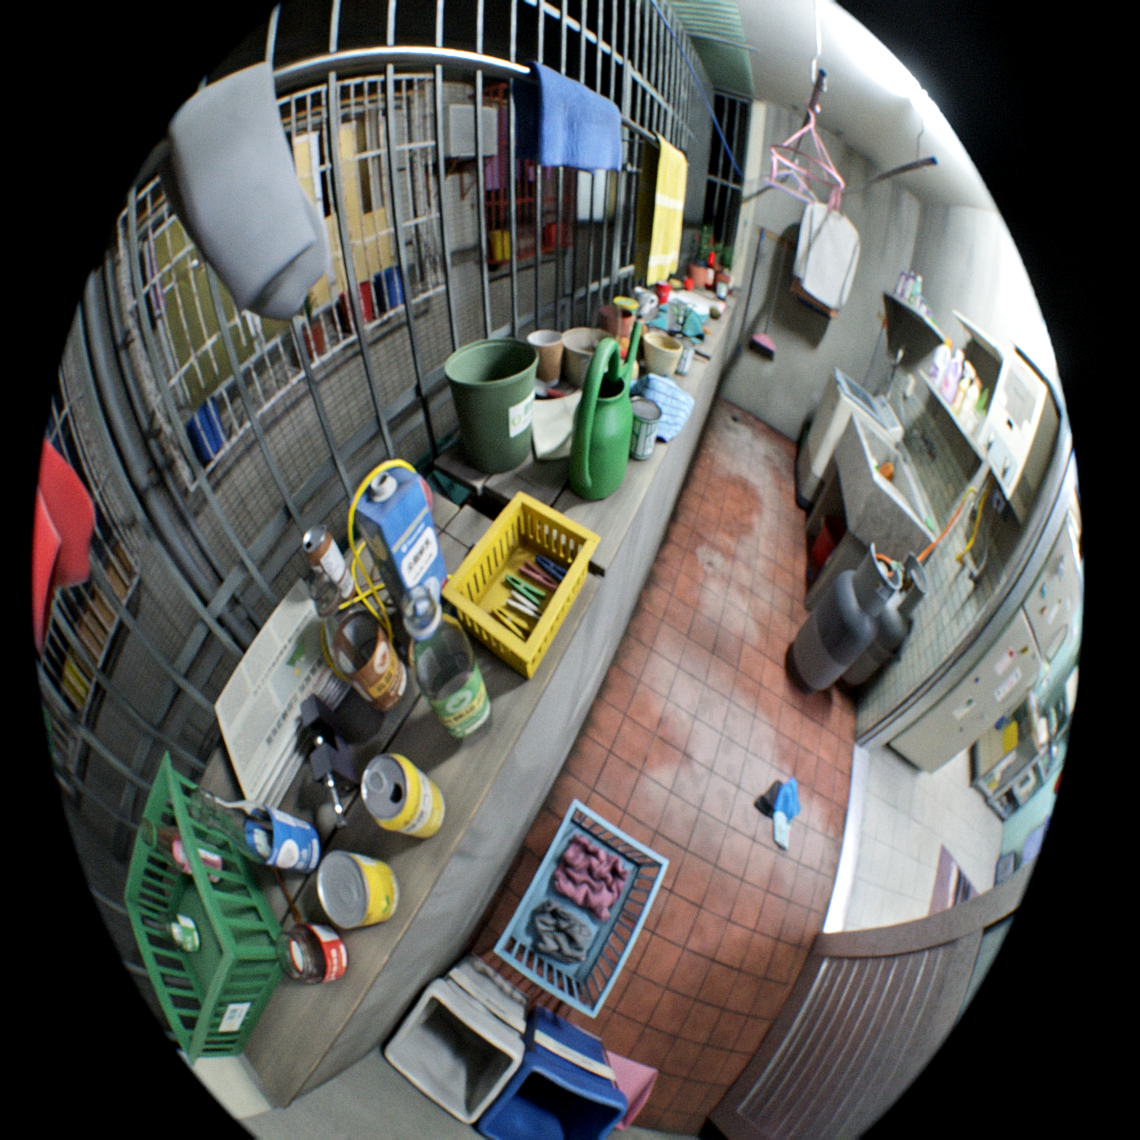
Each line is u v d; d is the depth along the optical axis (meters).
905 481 1.187
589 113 0.275
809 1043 0.380
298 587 0.467
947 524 0.803
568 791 1.259
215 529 1.462
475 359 0.657
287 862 0.241
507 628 0.504
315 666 0.399
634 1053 0.680
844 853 0.974
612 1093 0.392
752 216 1.779
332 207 1.113
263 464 1.727
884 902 0.747
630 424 0.600
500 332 0.787
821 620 1.244
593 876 1.048
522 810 0.834
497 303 3.335
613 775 1.293
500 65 0.158
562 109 0.247
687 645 1.600
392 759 0.292
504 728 0.431
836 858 0.977
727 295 1.910
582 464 0.553
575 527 0.504
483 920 0.982
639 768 1.306
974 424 0.481
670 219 0.673
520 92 0.222
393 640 0.490
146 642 0.202
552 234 2.986
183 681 0.284
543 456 0.708
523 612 0.511
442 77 1.226
